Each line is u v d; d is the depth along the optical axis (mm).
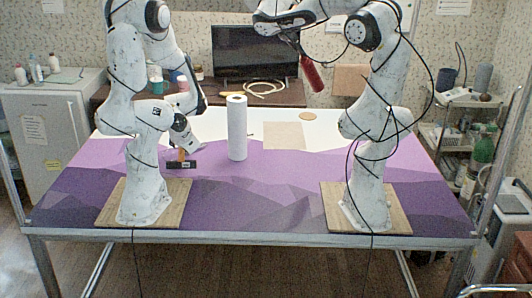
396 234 1440
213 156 1870
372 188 1455
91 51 2783
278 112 2300
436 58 2758
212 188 1653
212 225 1458
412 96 2889
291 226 1462
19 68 2429
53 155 2594
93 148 1911
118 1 1296
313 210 1543
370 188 1454
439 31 2673
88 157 1842
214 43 2528
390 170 1798
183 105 1580
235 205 1559
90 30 2716
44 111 2450
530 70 1153
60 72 2688
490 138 2371
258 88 2640
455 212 1554
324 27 2671
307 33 2694
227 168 1784
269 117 2242
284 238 1444
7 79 2890
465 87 2702
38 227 1436
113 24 1299
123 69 1274
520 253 1743
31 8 2654
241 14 2645
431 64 2778
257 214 1515
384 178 1742
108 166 1781
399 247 1466
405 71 1242
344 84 2768
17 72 2424
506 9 2588
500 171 1298
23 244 2522
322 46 2732
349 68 2715
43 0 2628
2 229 2632
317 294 2237
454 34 2680
